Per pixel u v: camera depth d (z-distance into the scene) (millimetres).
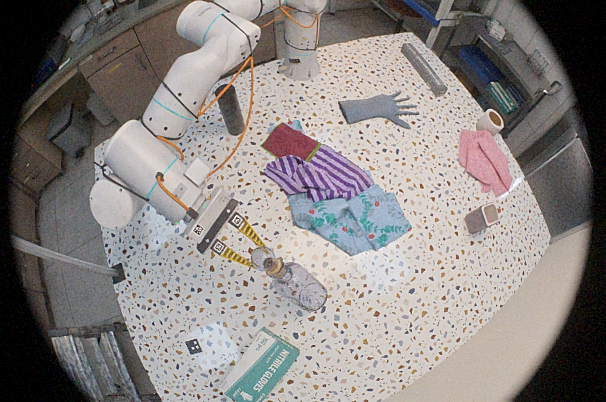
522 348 391
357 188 829
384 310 715
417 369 642
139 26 1108
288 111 942
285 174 818
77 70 1067
